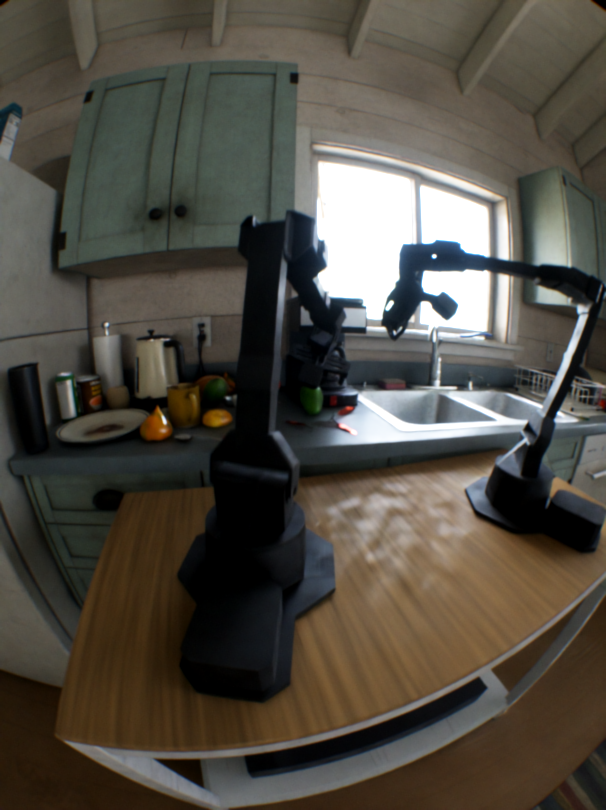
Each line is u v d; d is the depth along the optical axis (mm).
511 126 952
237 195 723
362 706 215
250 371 337
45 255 634
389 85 838
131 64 592
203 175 681
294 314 914
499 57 586
